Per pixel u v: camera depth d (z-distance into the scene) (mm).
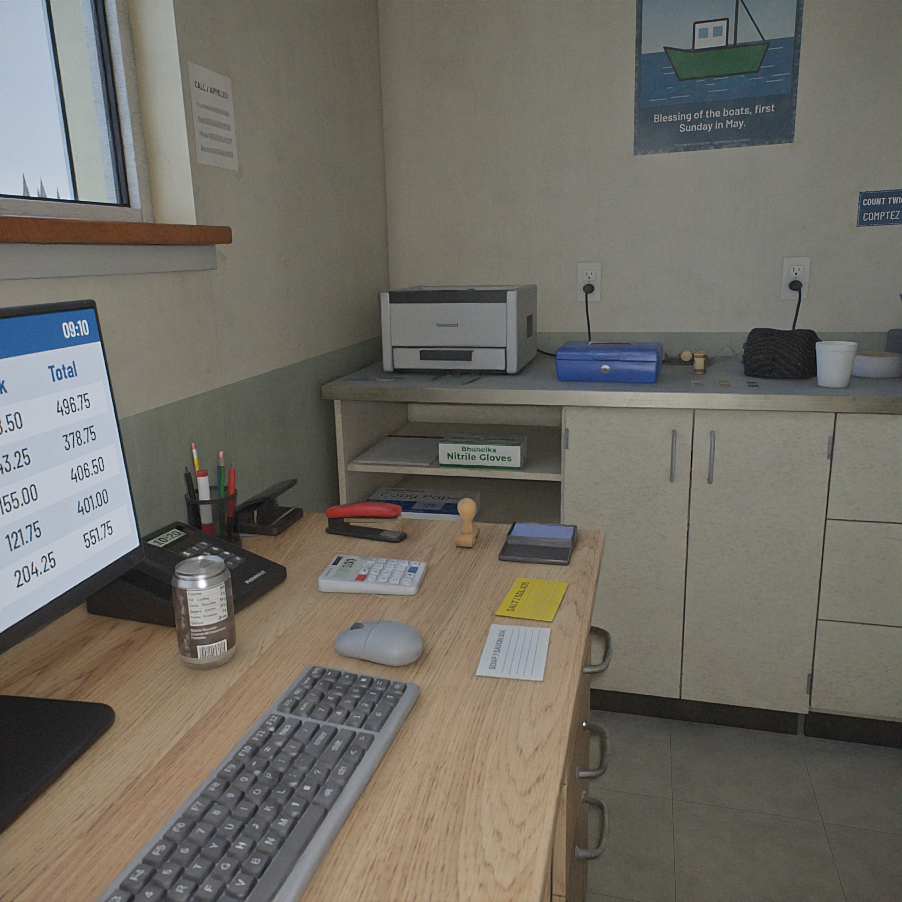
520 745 780
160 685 906
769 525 1833
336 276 2115
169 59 1407
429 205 2450
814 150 2163
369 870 630
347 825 679
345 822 682
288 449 1872
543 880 619
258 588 1120
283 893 593
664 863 1603
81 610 1103
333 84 2053
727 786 1823
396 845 655
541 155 2335
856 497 1772
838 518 1792
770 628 1889
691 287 2320
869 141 2128
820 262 2223
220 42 1530
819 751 1943
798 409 1733
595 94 2262
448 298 2062
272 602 1111
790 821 1713
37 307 824
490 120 2347
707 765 1896
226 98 1555
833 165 2161
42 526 815
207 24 1486
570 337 2439
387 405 2406
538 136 2325
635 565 1934
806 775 1857
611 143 2282
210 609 915
